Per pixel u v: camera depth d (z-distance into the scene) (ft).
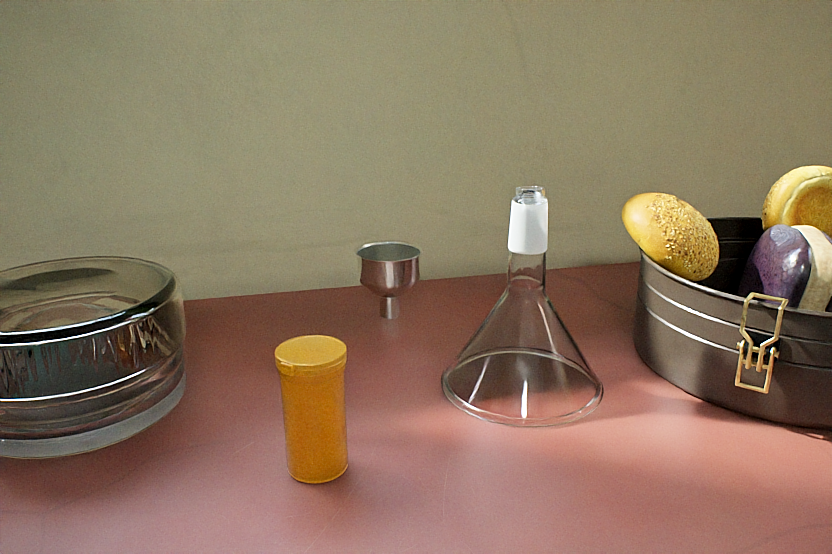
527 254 1.415
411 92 2.049
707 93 2.261
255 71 1.935
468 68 2.064
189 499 1.188
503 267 2.296
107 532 1.110
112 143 1.911
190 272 2.071
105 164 1.924
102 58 1.838
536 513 1.149
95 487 1.218
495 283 2.160
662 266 1.594
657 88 2.217
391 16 1.969
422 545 1.081
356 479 1.239
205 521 1.135
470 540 1.091
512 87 2.111
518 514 1.148
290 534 1.106
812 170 1.698
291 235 2.104
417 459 1.295
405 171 2.120
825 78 2.342
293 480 1.237
